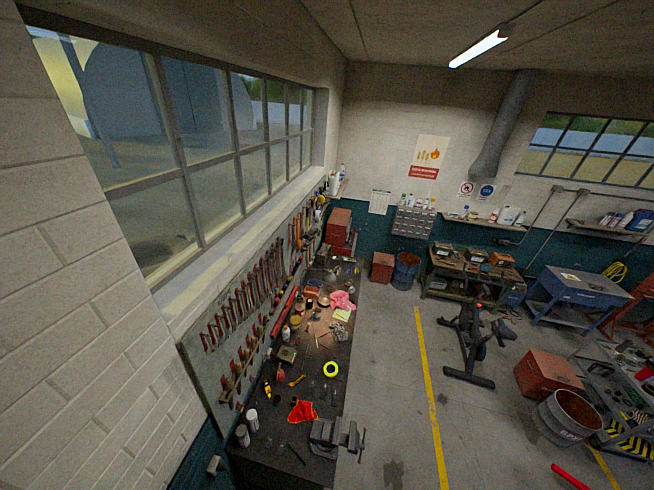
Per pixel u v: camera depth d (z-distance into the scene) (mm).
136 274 619
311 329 2236
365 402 2527
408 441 2261
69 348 498
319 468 1395
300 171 2396
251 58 947
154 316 703
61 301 469
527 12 1125
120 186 687
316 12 1407
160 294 871
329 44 2026
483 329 3518
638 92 2505
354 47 2191
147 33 597
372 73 2940
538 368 2551
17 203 384
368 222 4034
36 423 466
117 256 562
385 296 3964
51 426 491
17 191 382
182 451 979
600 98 2593
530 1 1047
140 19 515
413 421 2409
